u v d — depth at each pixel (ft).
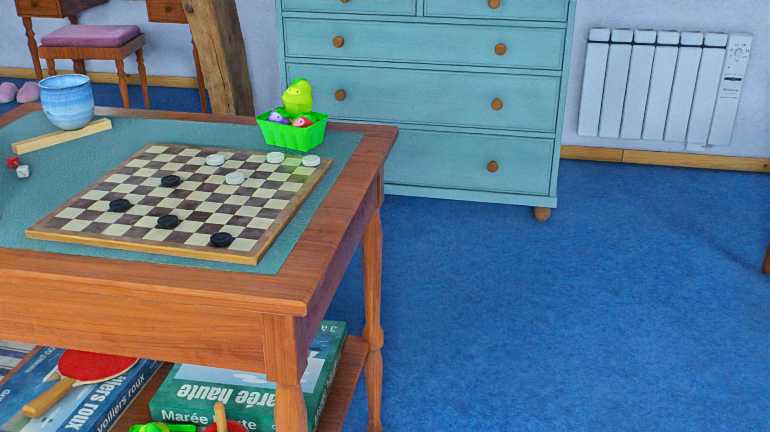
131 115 4.810
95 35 10.702
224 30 9.221
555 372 6.217
